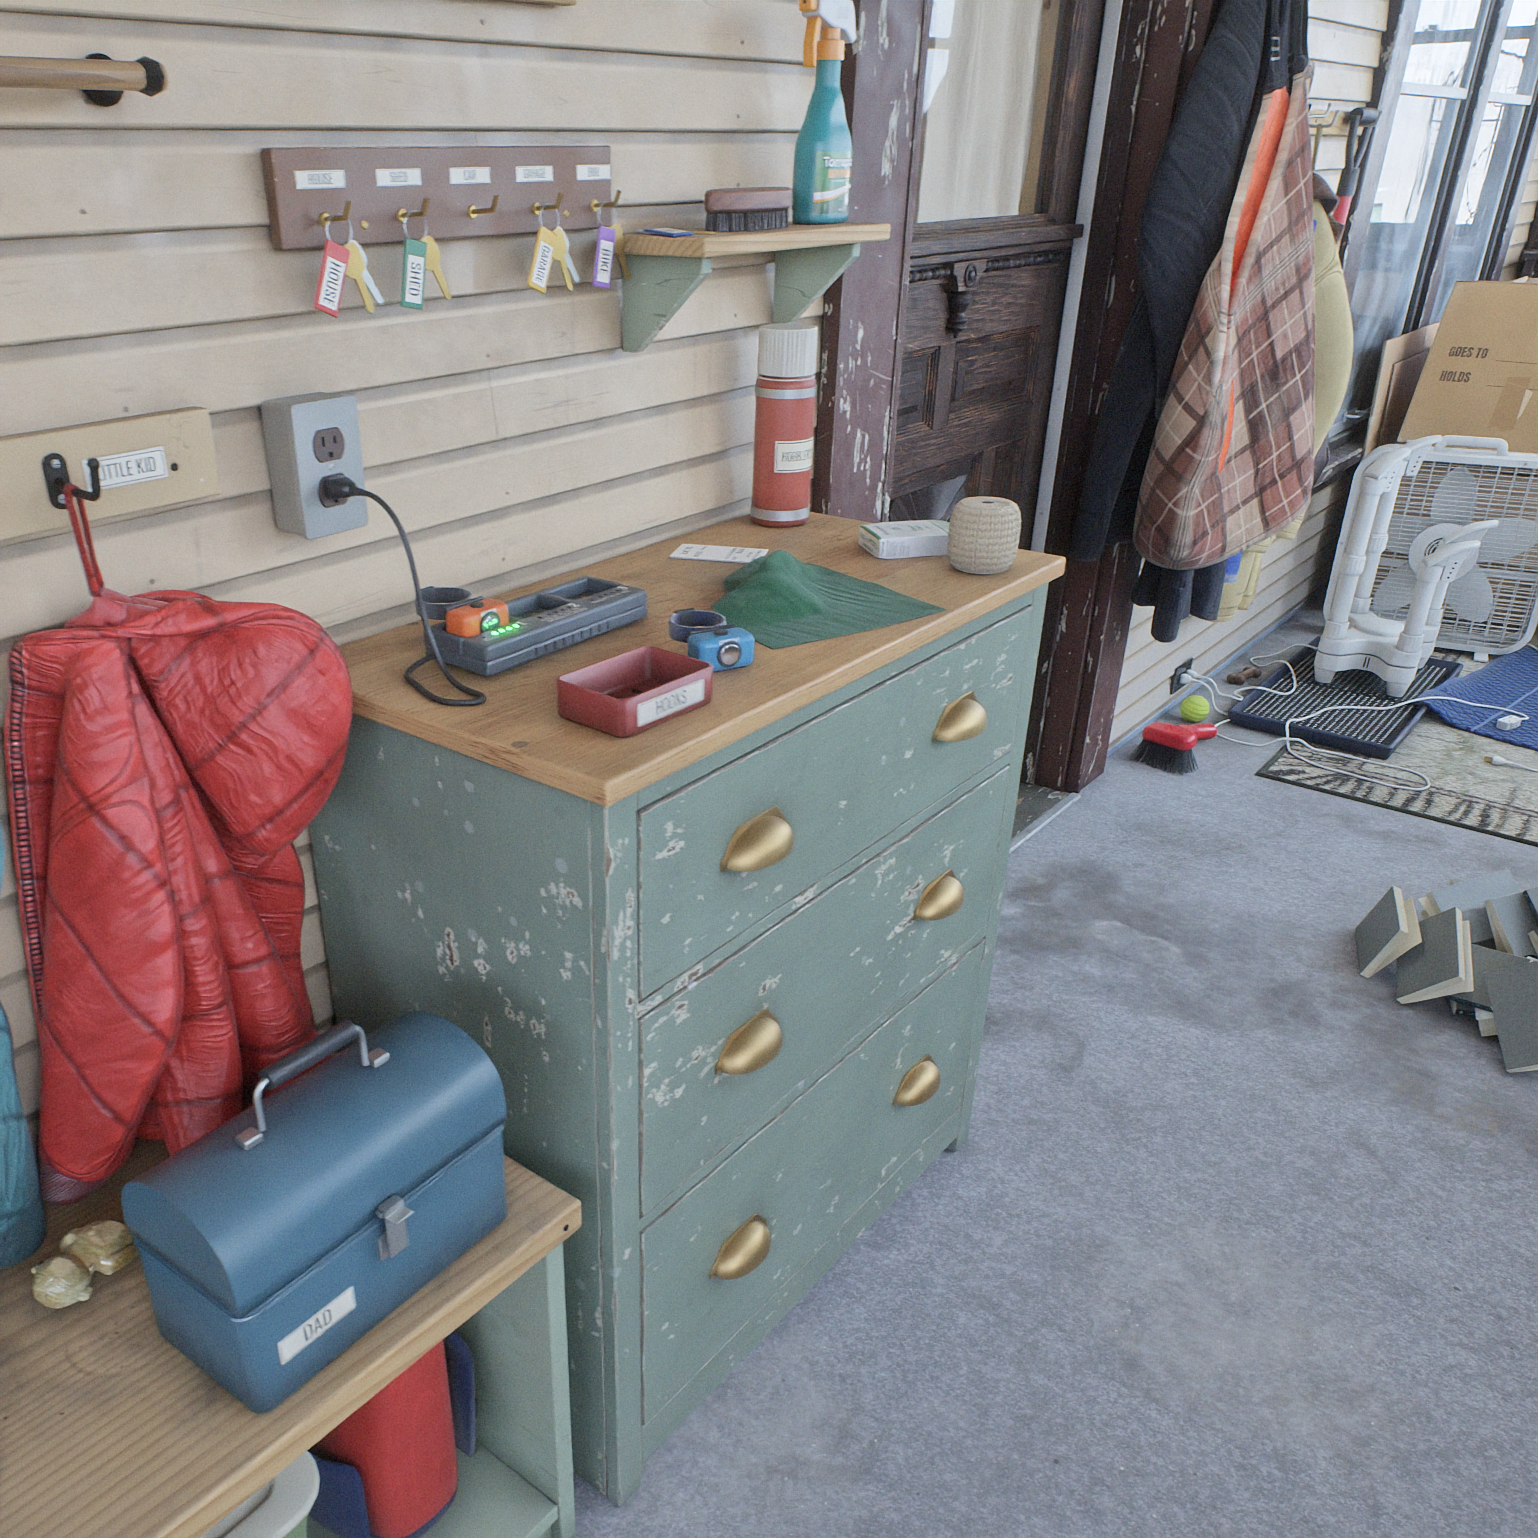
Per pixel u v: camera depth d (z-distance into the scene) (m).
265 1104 1.010
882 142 1.650
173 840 1.063
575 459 1.451
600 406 1.452
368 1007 1.365
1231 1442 1.475
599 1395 1.349
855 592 1.395
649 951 1.120
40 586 1.036
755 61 1.483
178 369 1.069
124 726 1.011
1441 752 3.126
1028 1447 1.472
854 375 1.762
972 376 2.373
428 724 1.100
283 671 1.059
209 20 0.998
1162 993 2.256
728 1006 1.254
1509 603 3.900
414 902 1.236
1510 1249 1.729
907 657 1.319
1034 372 2.553
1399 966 2.264
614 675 1.136
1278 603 3.904
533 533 1.437
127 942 1.052
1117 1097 2.011
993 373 2.429
